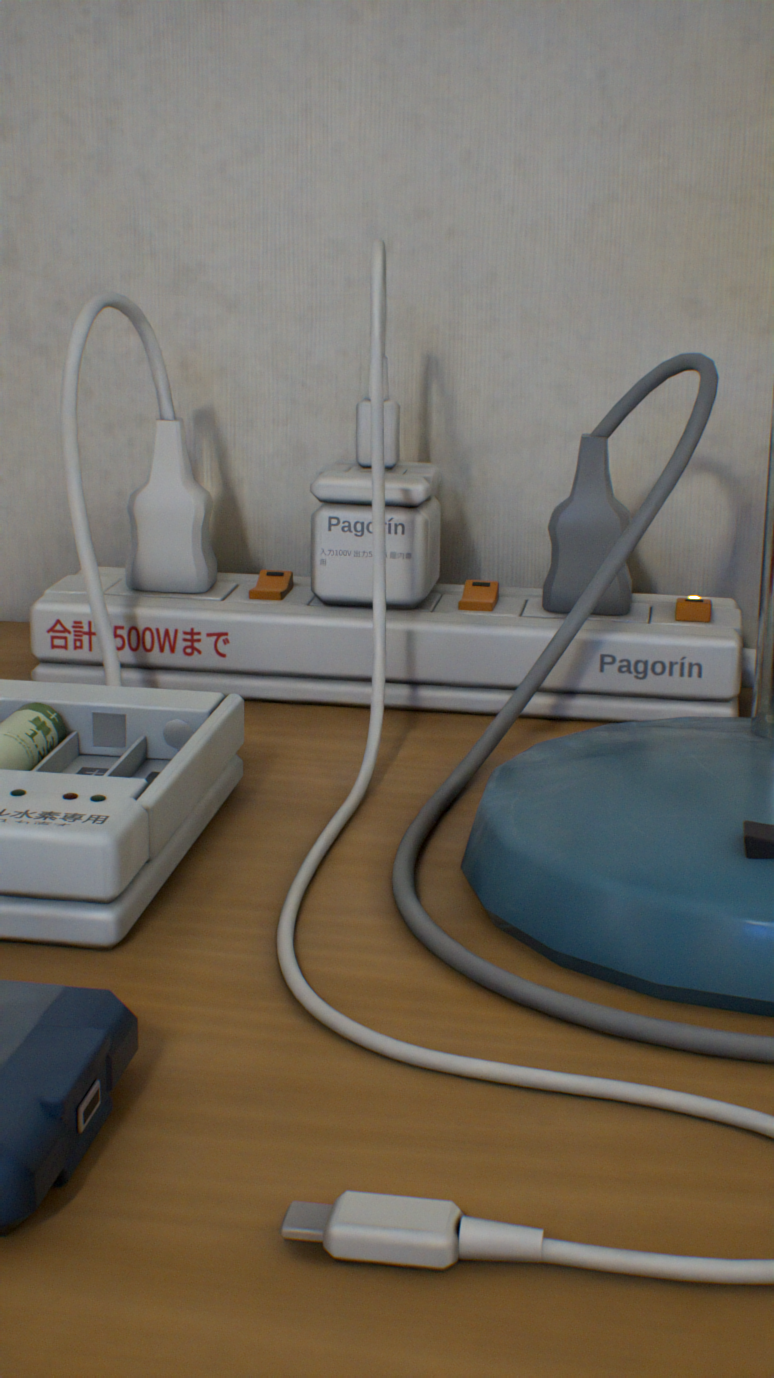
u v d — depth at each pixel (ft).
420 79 2.088
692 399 2.129
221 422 2.222
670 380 2.128
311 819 1.674
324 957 1.399
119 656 2.011
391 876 1.551
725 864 1.367
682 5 2.026
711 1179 1.113
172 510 2.030
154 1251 1.035
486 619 1.964
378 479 1.833
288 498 2.232
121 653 2.010
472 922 1.464
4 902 1.407
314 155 2.127
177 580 2.046
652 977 1.333
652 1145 1.149
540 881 1.403
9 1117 1.057
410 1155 1.134
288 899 1.472
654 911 1.334
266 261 2.166
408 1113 1.182
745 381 2.115
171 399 2.025
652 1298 1.000
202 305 2.190
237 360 2.200
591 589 1.840
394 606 1.996
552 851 1.408
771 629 1.600
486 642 1.943
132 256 2.189
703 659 1.912
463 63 2.077
